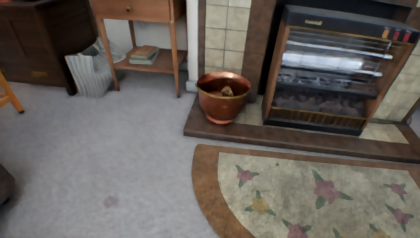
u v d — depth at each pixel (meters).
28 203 0.734
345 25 0.768
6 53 1.137
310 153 1.037
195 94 1.383
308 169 0.945
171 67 1.262
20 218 0.688
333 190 0.863
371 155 1.010
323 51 0.975
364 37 0.783
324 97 1.064
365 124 1.033
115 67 1.247
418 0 0.804
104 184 0.830
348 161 0.997
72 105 1.214
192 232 0.713
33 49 1.101
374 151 1.010
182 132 1.097
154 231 0.705
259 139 1.032
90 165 0.896
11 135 0.992
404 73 1.023
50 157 0.910
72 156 0.925
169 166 0.924
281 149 1.047
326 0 0.958
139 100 1.293
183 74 1.586
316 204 0.810
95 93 1.284
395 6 0.926
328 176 0.920
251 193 0.835
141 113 1.197
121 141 1.019
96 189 0.810
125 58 1.328
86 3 1.269
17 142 0.960
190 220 0.745
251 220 0.749
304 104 1.054
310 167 0.955
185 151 0.998
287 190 0.854
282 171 0.929
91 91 1.280
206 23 0.989
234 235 0.705
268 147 1.052
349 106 1.045
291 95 1.057
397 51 0.844
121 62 1.281
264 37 1.000
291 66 1.008
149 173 0.888
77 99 1.264
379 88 0.944
